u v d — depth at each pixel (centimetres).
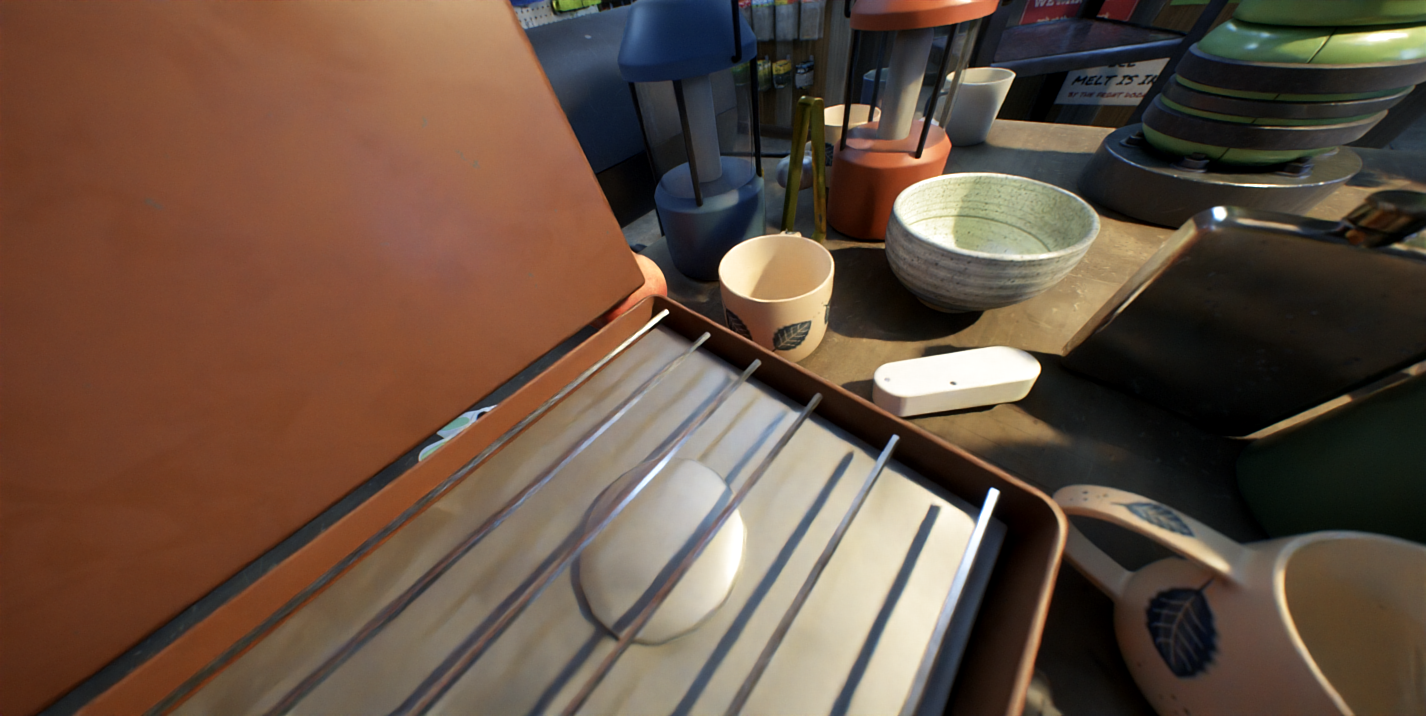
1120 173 36.0
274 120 12.7
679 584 15.0
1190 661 12.4
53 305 10.9
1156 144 34.8
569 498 19.4
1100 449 21.9
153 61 10.8
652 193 79.8
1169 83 33.5
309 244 14.2
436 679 14.9
